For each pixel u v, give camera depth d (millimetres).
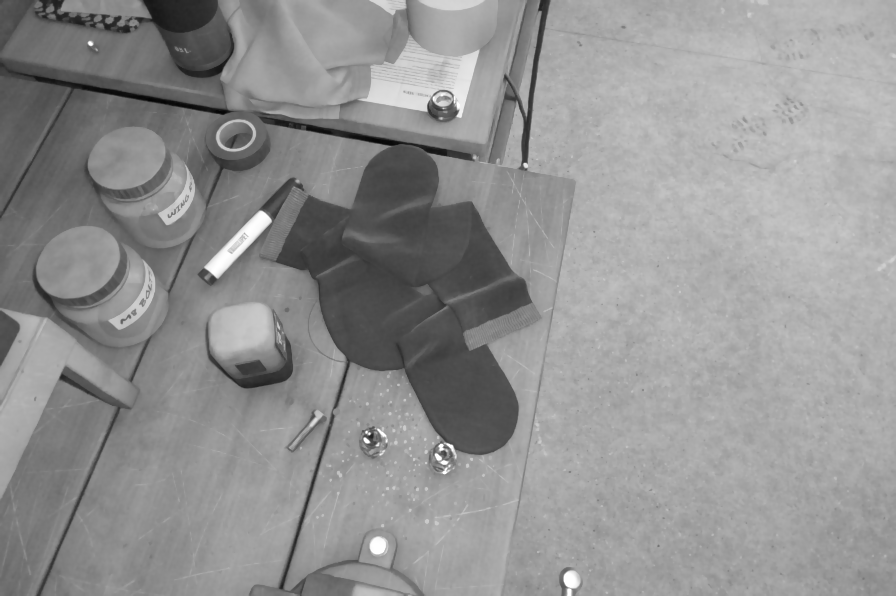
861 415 1500
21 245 702
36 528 589
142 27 931
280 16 876
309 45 884
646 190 1741
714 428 1490
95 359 560
